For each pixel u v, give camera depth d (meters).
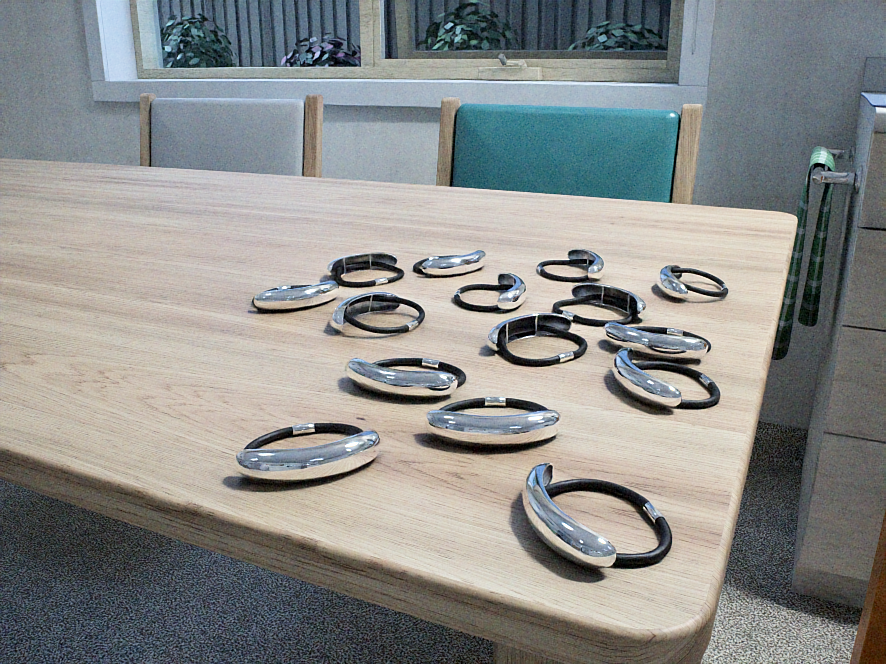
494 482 0.416
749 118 1.767
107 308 0.702
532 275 0.796
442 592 0.339
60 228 1.030
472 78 2.143
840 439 1.307
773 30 1.691
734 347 0.601
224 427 0.478
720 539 0.364
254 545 0.381
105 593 1.501
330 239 0.953
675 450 0.447
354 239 0.952
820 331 1.840
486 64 2.119
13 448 0.452
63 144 2.718
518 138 1.618
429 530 0.374
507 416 0.448
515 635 0.329
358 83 2.140
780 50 1.697
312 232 0.990
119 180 1.419
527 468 0.429
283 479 0.409
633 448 0.450
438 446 0.454
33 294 0.745
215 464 0.435
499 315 0.677
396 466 0.432
